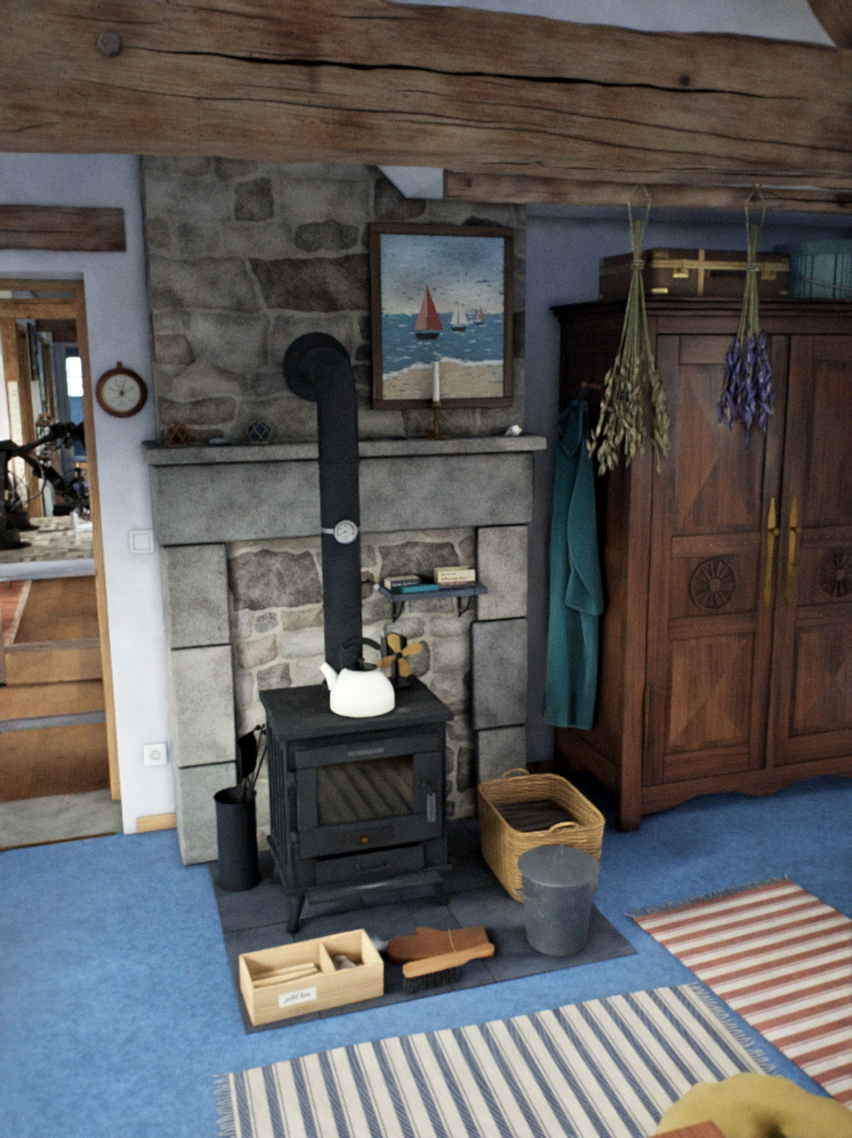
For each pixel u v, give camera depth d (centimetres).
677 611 362.6
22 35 96.2
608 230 390.2
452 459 352.1
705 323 344.2
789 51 121.4
